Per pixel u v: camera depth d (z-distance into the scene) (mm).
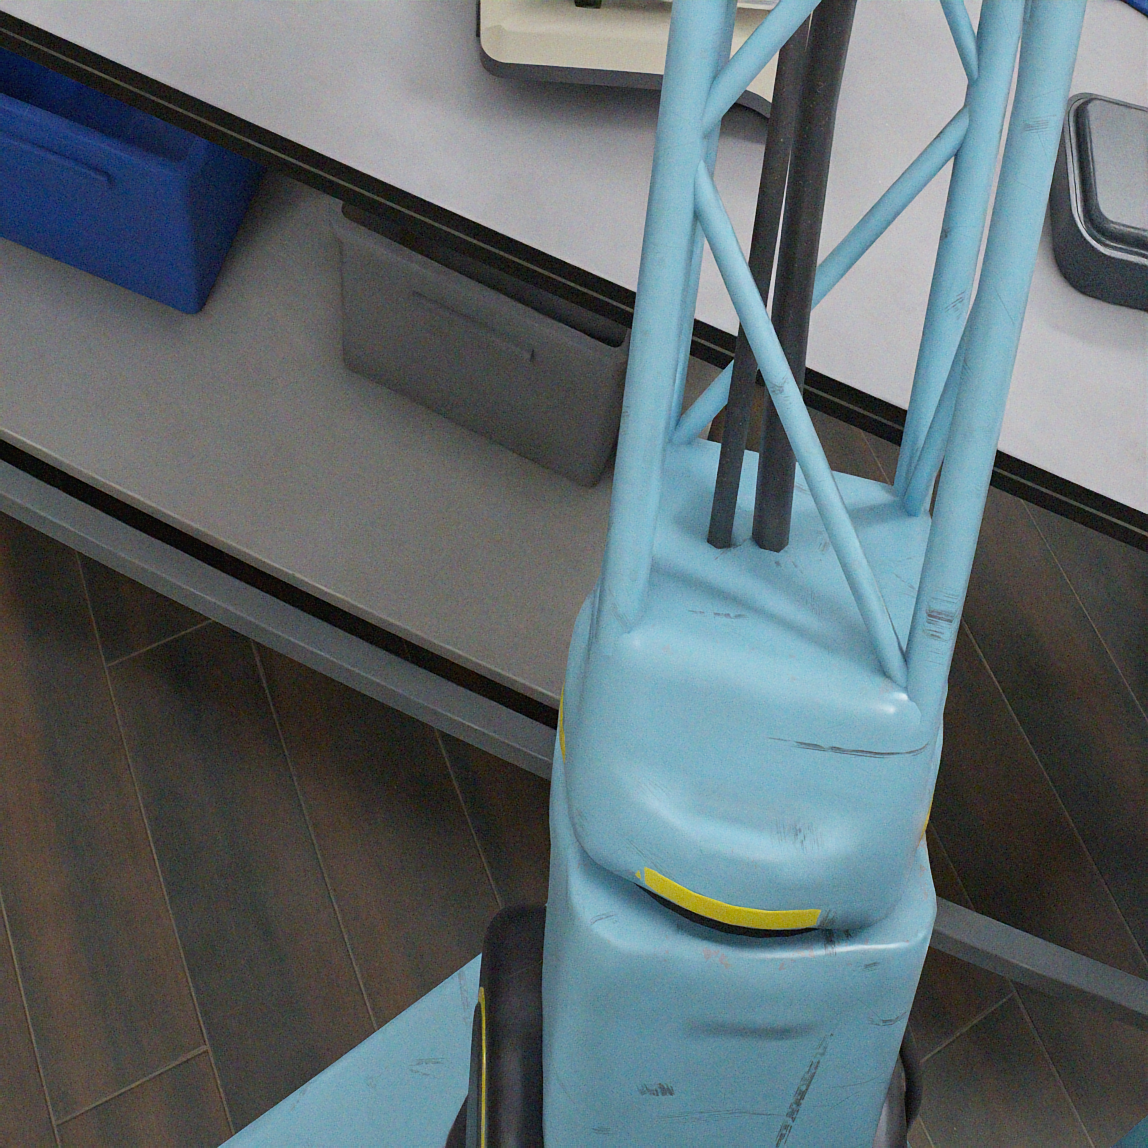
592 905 368
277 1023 1323
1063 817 1587
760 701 350
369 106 855
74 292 1427
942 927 1275
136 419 1368
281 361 1434
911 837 365
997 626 1702
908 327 844
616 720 356
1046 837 1571
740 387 366
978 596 1719
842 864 356
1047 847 1565
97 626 1492
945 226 399
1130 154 895
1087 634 1718
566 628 1342
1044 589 1740
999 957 1271
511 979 444
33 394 1359
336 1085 567
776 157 345
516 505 1400
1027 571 1750
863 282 855
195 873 1381
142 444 1355
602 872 376
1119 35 1019
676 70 312
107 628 1494
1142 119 914
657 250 324
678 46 311
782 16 309
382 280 1341
